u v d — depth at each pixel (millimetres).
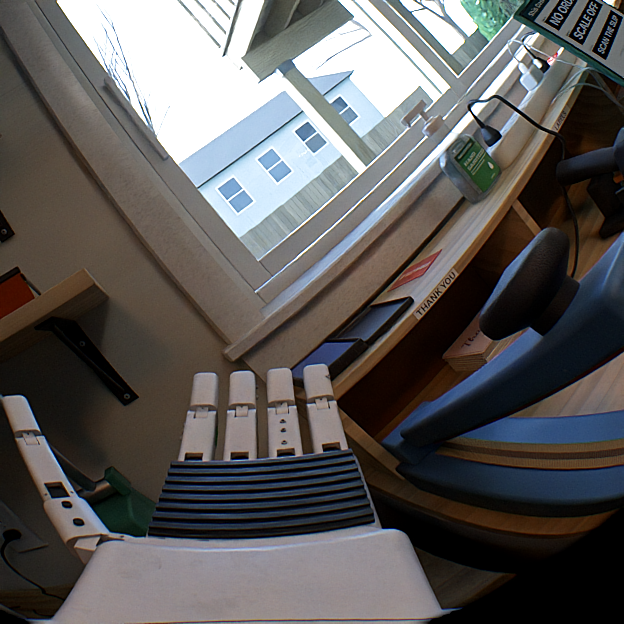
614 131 656
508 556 200
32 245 604
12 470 419
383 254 655
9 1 770
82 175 667
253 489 125
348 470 130
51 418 481
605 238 464
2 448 436
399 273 657
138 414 508
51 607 213
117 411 505
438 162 725
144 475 457
